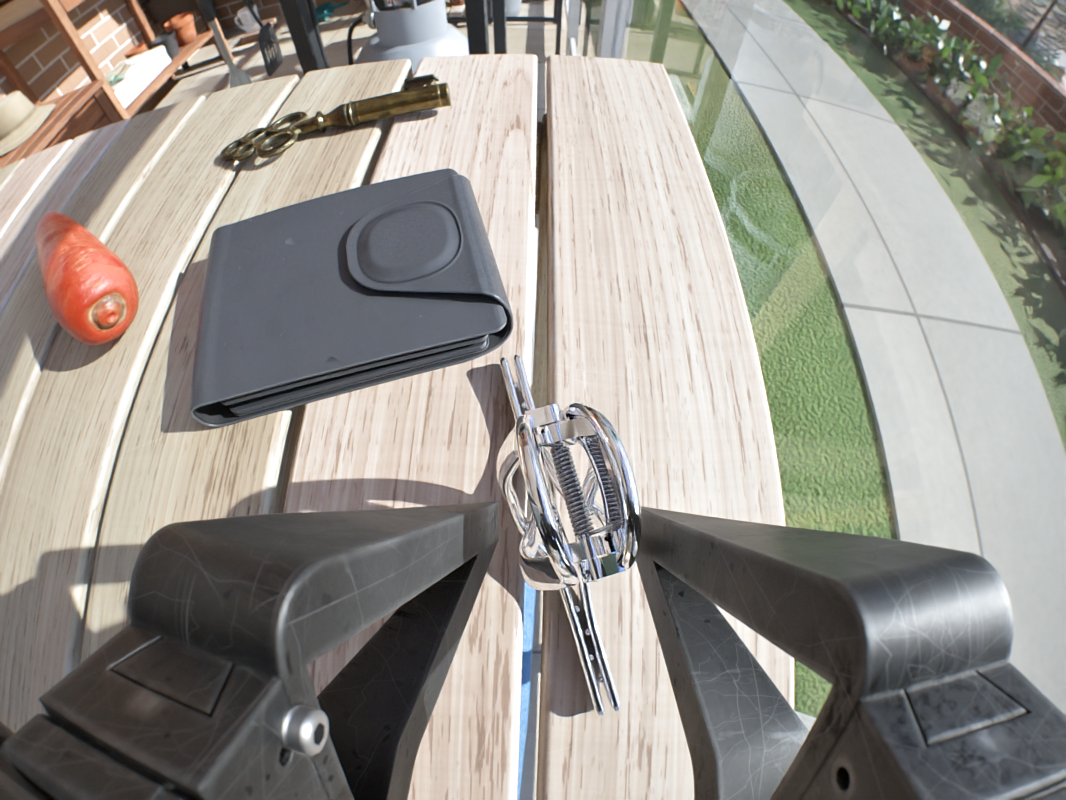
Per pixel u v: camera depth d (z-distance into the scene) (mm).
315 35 748
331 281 147
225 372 131
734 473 135
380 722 55
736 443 139
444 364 150
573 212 181
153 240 185
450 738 104
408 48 843
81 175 224
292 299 144
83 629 114
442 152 200
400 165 197
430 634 71
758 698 56
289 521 52
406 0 790
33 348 160
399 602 54
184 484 133
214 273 148
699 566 63
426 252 146
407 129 210
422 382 149
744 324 158
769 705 54
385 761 50
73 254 129
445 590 81
